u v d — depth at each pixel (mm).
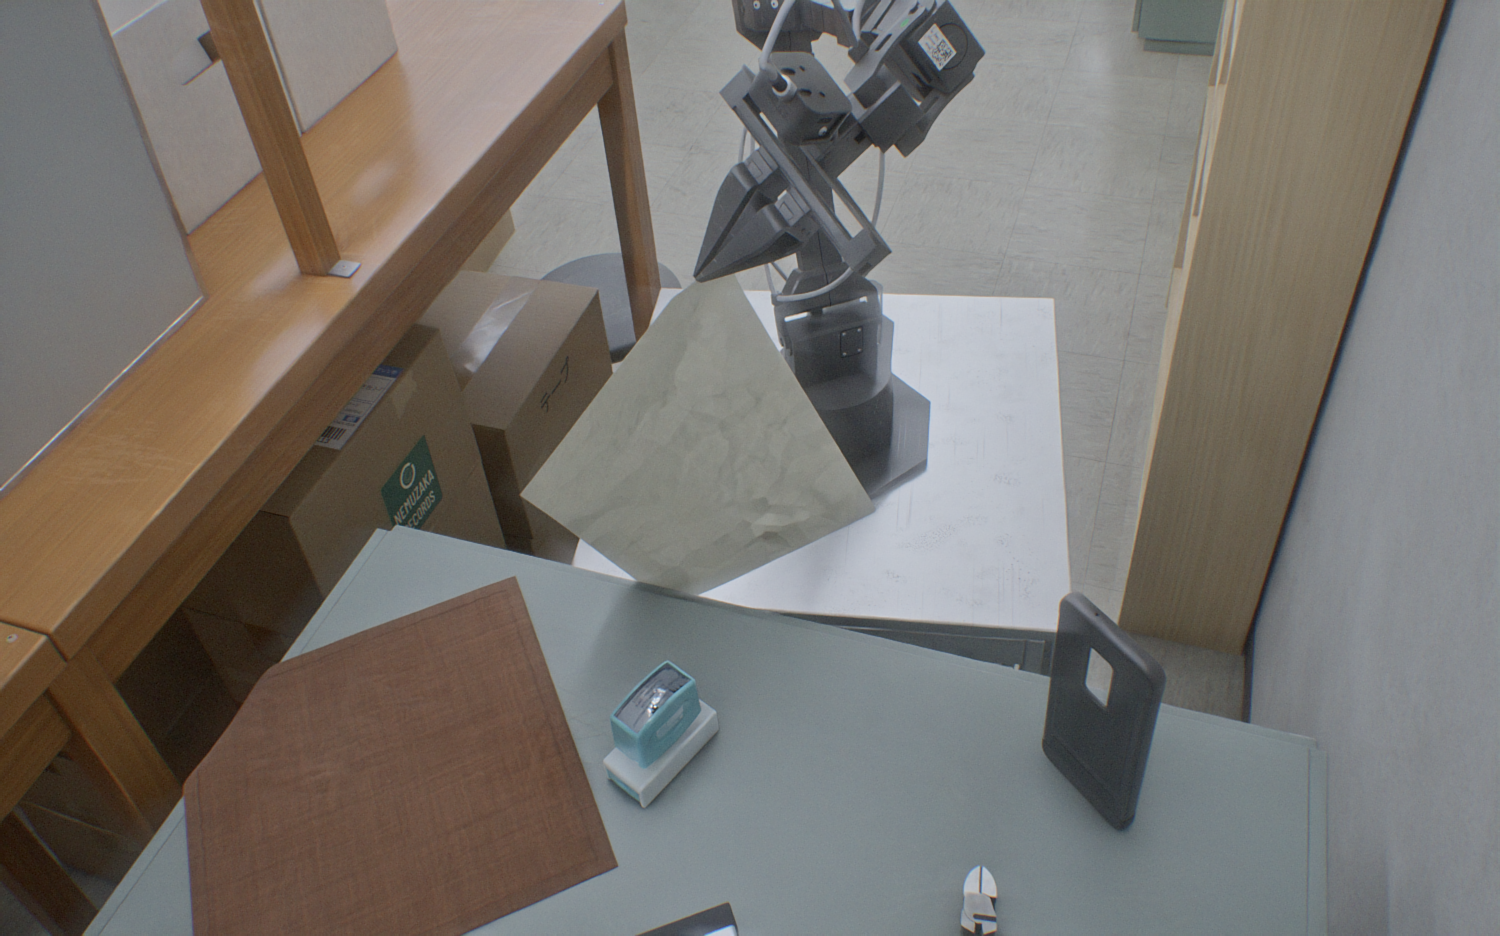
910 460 1222
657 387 876
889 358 1224
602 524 943
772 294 1148
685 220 2995
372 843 856
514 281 1791
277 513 1186
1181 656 1951
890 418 1222
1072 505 2206
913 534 1163
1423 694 930
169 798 1005
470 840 851
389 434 1318
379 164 1299
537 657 961
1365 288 1466
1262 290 1519
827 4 902
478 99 1389
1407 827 911
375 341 1188
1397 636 1036
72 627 874
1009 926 777
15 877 1255
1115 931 769
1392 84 1311
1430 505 1003
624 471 915
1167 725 873
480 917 809
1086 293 2651
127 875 855
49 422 991
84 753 931
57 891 1311
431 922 810
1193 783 839
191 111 1201
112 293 1026
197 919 825
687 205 3044
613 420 860
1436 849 835
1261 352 1576
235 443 1005
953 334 1375
